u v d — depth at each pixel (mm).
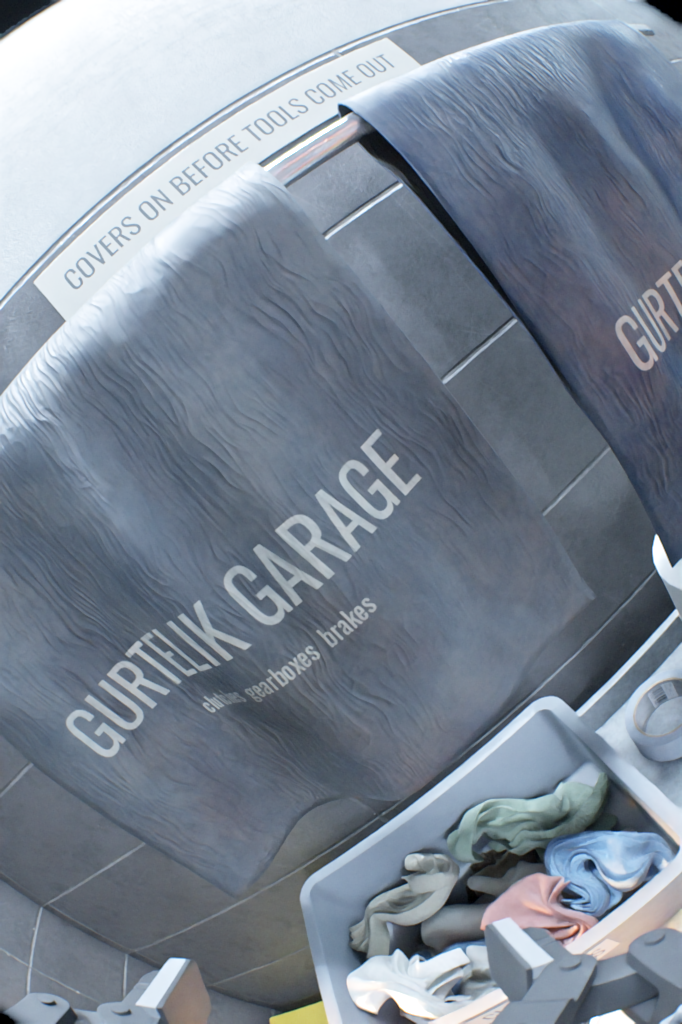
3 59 331
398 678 398
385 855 572
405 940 546
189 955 709
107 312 320
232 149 450
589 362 393
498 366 557
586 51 321
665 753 511
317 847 672
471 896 550
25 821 590
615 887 376
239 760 443
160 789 399
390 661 394
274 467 353
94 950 639
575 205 361
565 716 529
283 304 343
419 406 377
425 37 440
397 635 390
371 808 668
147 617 368
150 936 682
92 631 385
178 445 345
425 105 320
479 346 548
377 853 569
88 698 382
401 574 388
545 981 70
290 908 701
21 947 503
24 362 469
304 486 361
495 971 101
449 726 408
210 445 343
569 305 377
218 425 341
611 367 390
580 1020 61
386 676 394
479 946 444
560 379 443
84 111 409
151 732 408
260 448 350
